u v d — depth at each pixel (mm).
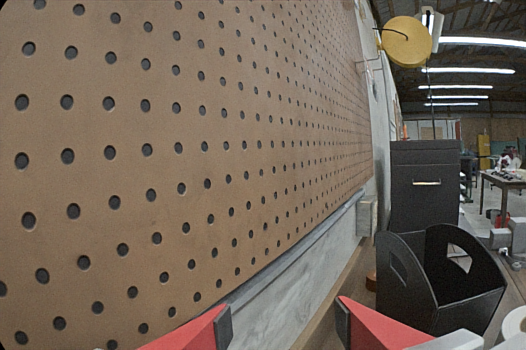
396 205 1113
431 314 285
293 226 327
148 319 141
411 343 60
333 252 578
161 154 159
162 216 159
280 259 323
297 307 405
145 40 142
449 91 10706
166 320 153
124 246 133
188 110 179
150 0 140
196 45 183
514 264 569
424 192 1049
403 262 410
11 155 77
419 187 1058
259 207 259
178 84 170
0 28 60
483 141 9830
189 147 181
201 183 191
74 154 108
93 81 115
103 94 121
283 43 313
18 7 65
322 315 466
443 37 3096
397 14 4658
